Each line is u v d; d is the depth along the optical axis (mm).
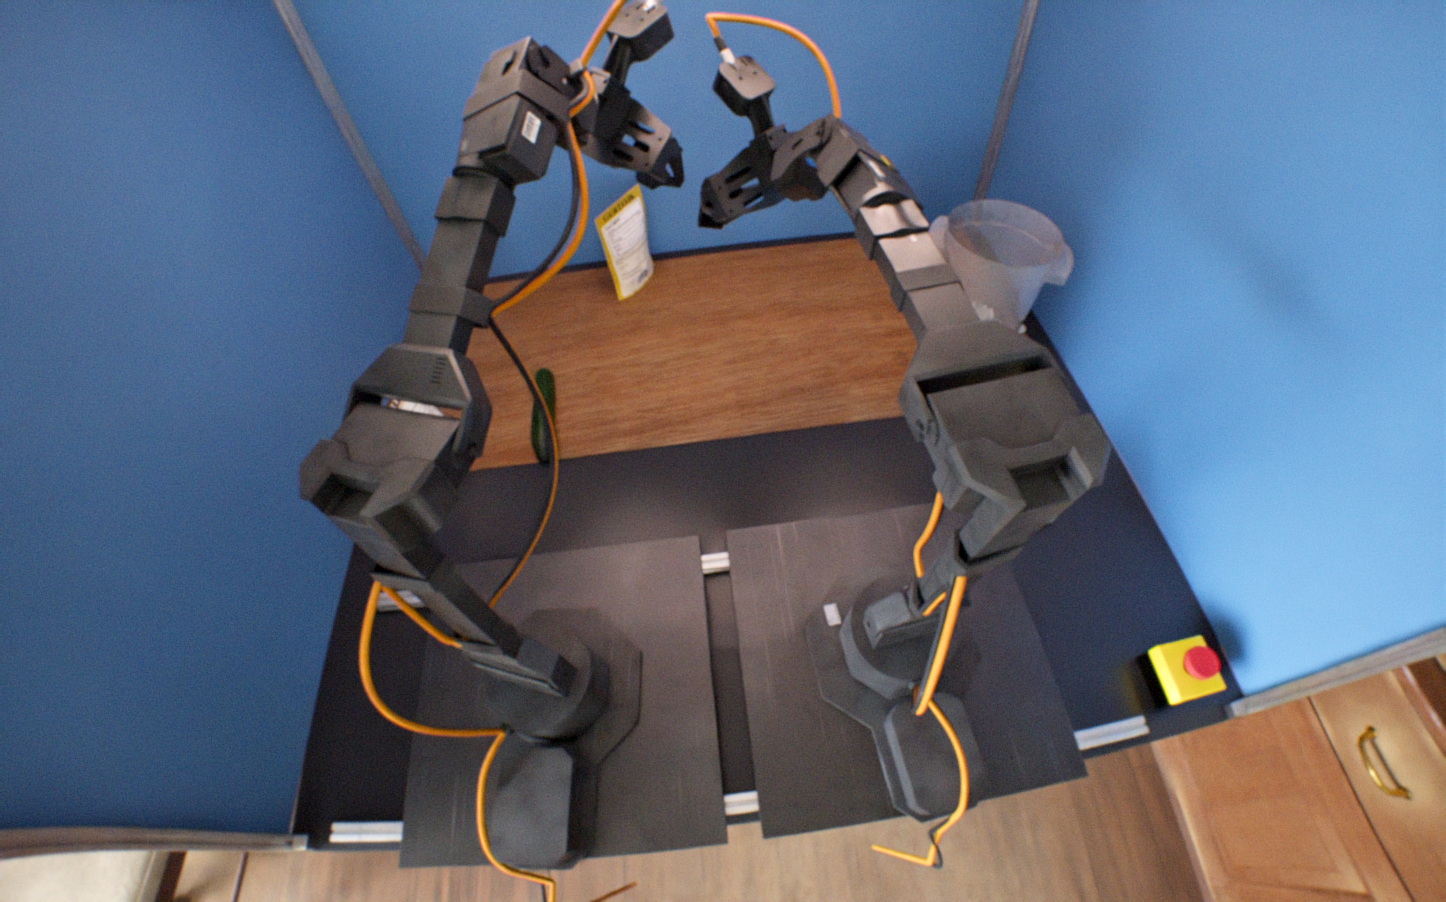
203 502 563
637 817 585
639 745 630
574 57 865
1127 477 829
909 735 574
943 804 533
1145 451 792
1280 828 915
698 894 1247
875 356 997
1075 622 708
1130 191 738
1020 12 869
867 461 871
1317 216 475
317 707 685
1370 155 411
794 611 714
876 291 1099
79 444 426
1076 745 600
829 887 1242
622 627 712
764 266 1160
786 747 622
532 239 1137
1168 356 721
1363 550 470
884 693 631
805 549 763
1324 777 827
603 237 998
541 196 1062
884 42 900
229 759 536
